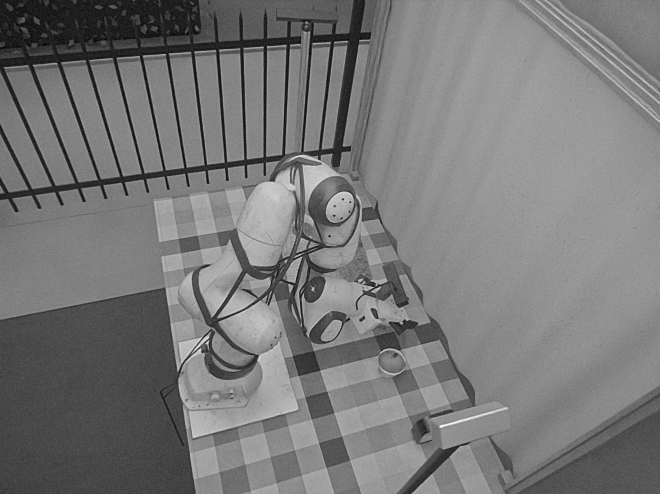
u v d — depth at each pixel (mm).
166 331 2290
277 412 1270
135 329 2280
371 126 1715
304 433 1254
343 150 3035
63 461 1886
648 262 761
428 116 1335
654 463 1117
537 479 1067
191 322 1422
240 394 1264
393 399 1338
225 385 1215
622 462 1211
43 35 3566
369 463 1223
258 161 2884
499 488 1216
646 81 682
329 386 1342
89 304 2336
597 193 834
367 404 1321
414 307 1538
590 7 1059
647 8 935
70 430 1962
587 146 831
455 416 551
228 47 2280
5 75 2045
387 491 1185
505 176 1059
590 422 944
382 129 1625
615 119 766
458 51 1152
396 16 1398
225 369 1175
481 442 1286
